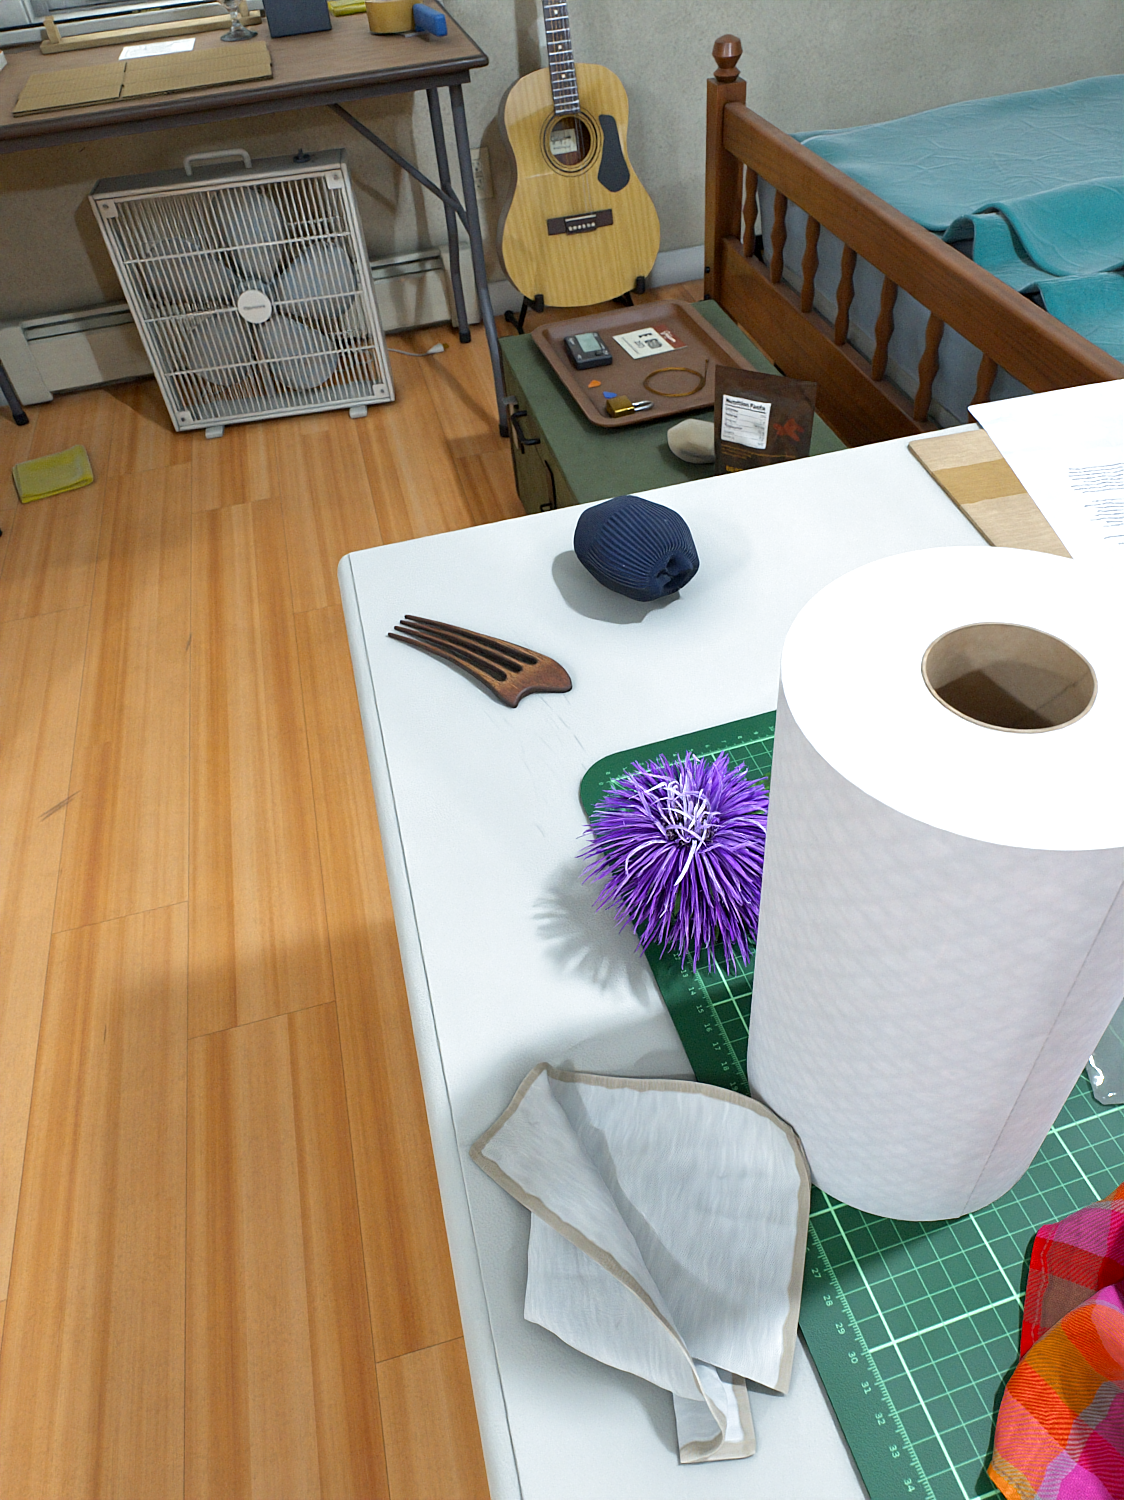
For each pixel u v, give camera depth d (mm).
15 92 1885
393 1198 1174
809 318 1902
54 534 2216
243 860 1540
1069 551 702
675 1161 428
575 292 2502
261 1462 1005
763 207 2107
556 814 576
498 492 2202
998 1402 365
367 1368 1055
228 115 1830
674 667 654
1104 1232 393
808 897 314
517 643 682
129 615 1991
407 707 647
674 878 470
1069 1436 352
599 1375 383
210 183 2118
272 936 1440
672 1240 404
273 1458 1007
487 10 2369
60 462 2409
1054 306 1422
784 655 303
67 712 1805
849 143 1980
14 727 1788
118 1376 1067
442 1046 481
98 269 2525
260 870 1524
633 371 1787
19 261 2472
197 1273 1133
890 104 2729
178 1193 1196
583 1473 362
